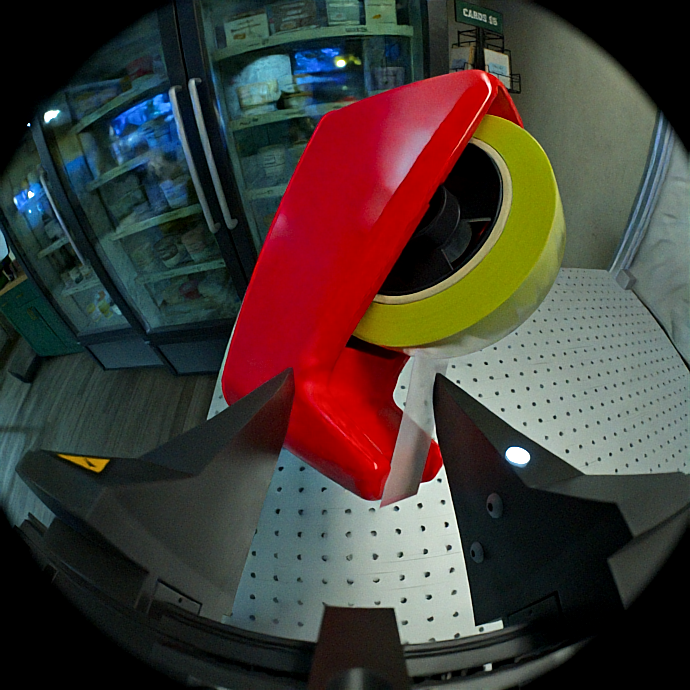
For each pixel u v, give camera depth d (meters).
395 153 0.094
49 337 1.434
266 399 0.075
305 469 0.297
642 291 0.431
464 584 0.195
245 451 0.063
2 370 1.676
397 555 0.234
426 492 0.268
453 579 0.200
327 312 0.099
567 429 0.288
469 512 0.063
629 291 0.459
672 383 0.287
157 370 1.518
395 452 0.086
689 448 0.204
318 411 0.093
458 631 0.160
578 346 0.373
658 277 0.373
